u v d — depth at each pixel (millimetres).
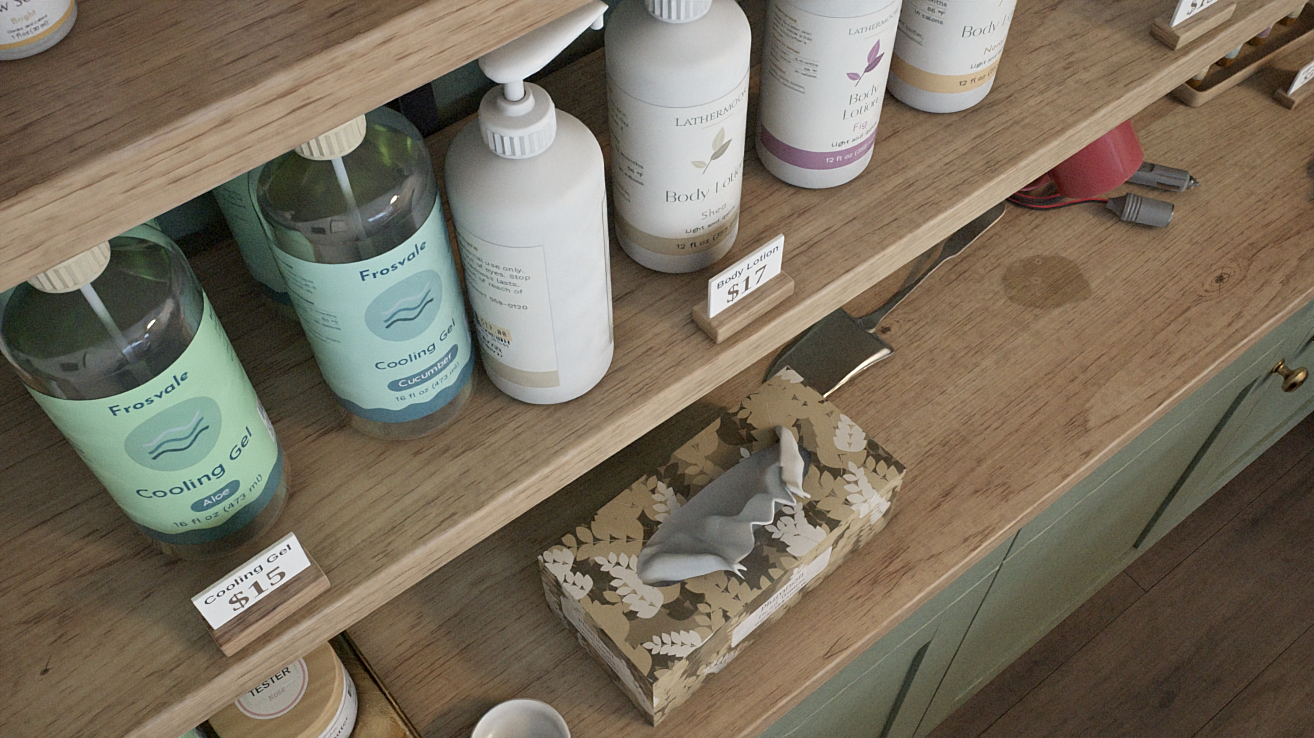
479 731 823
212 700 553
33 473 607
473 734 818
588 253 543
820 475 859
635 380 634
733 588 810
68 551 582
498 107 496
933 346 1025
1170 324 1035
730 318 642
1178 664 1754
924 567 909
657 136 586
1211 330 1031
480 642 880
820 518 839
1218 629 1783
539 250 522
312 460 609
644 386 632
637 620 798
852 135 674
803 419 885
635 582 814
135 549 582
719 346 646
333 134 470
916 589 899
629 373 637
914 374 1009
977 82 724
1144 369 1009
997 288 1059
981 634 1324
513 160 506
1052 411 986
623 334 651
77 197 330
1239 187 1123
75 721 535
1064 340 1027
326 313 526
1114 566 1664
